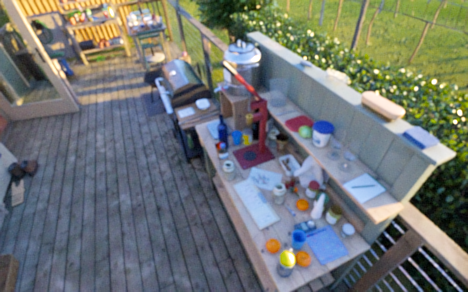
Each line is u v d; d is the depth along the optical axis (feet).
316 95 4.183
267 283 5.490
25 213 8.171
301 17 22.774
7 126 12.145
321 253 3.880
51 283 6.438
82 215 7.981
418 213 3.458
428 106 5.376
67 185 8.987
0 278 6.563
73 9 15.964
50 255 7.021
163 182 8.909
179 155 9.802
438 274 5.189
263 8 12.175
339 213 4.042
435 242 3.137
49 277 6.558
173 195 8.356
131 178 9.049
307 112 4.604
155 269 6.563
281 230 4.231
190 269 6.510
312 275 3.660
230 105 6.531
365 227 3.902
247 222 4.387
